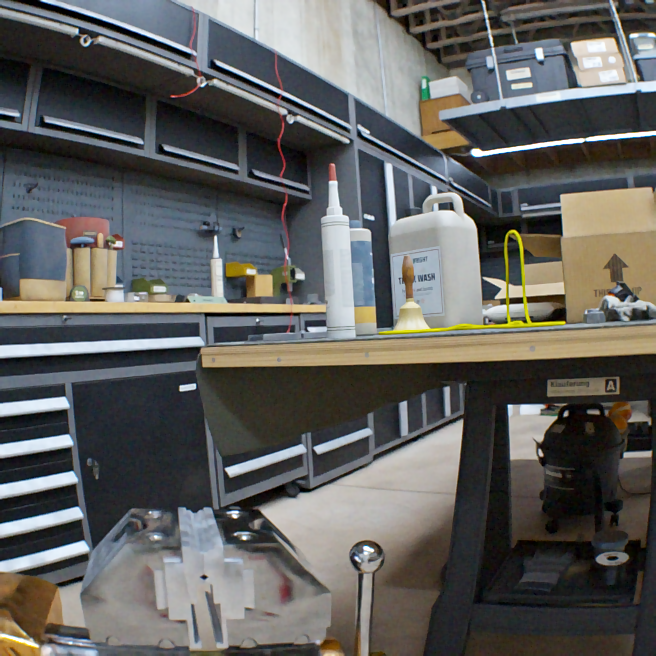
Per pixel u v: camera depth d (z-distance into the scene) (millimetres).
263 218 3533
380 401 1778
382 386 1812
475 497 1134
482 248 6709
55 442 1661
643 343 706
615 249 1043
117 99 2336
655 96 3907
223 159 2946
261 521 828
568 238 1086
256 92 2673
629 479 2515
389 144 3918
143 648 708
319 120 3152
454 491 2740
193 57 2299
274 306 2698
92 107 2217
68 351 1727
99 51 2006
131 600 666
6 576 733
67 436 1714
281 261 3668
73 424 1749
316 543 2147
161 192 2824
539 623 993
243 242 3361
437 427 4612
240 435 1197
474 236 1296
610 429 1991
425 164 4464
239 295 3308
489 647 1235
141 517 790
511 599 1056
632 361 1028
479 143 5466
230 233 3267
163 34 2141
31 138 2022
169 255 2859
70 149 2242
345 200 3523
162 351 2116
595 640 1144
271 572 718
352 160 3493
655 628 856
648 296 1013
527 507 2356
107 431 1868
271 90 2780
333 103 3299
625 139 5801
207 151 2843
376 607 1555
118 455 1898
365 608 825
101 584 656
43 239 1730
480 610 1062
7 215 2063
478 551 1101
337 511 2557
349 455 3219
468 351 836
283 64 2879
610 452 1950
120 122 2356
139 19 2020
